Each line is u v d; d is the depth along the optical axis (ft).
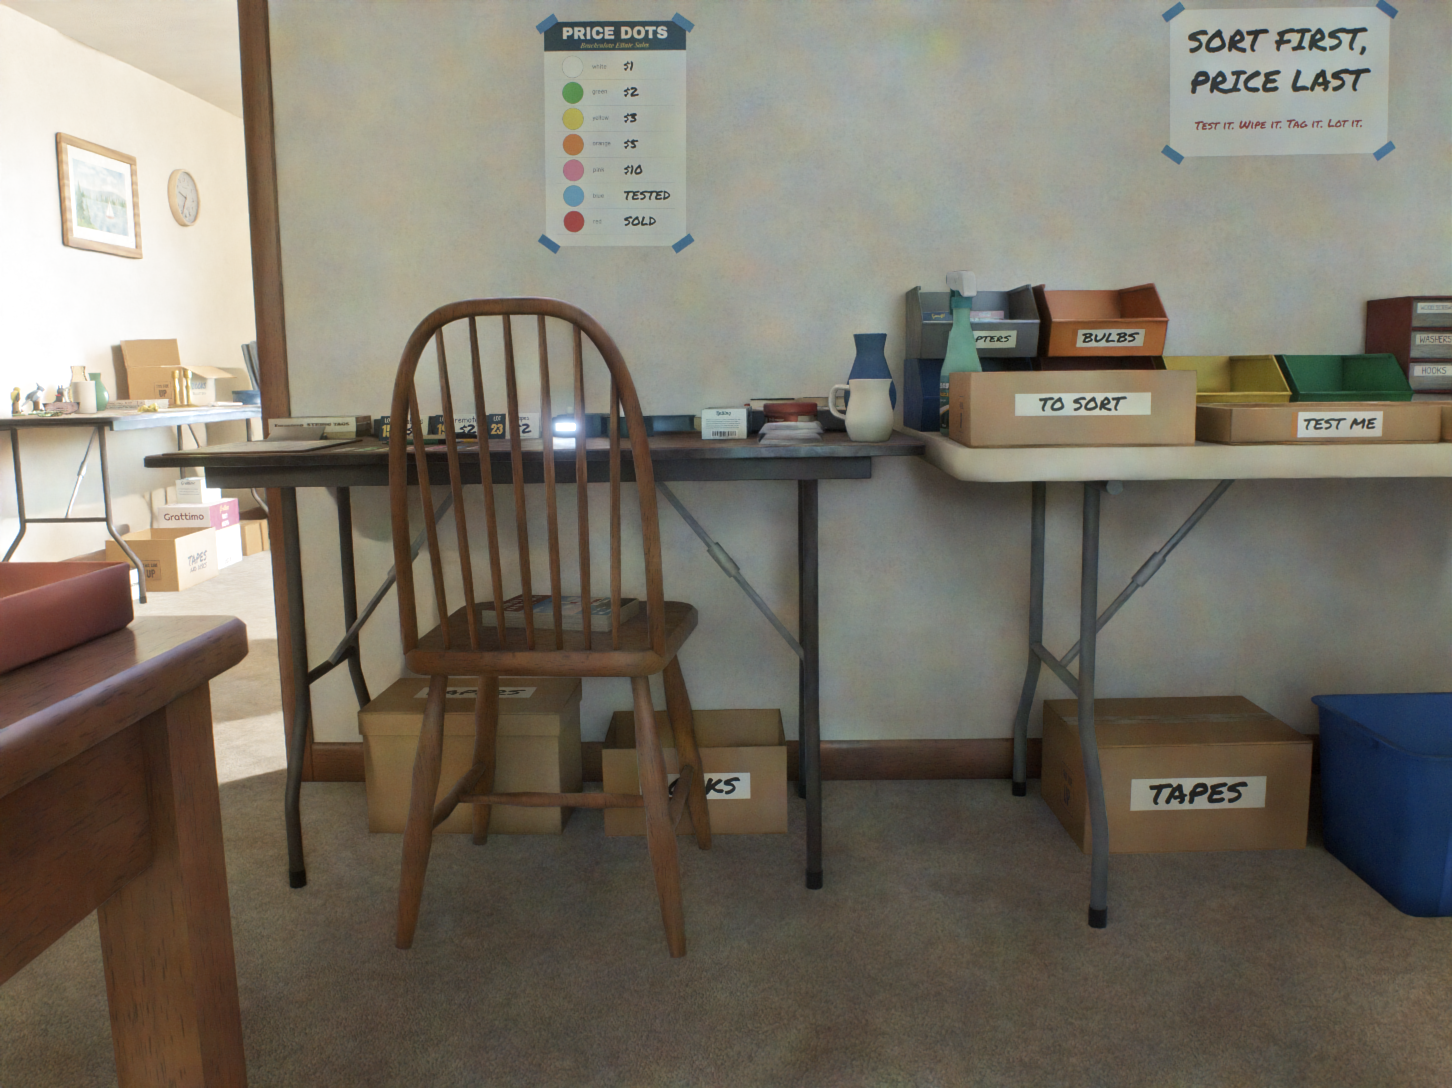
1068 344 6.861
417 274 7.849
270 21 7.641
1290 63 7.469
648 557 5.557
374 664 8.246
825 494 7.974
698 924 6.103
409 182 7.764
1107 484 5.638
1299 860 6.697
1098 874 5.918
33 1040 5.034
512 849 7.114
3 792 1.246
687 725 6.837
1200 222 7.638
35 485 16.578
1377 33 7.423
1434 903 5.913
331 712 8.307
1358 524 7.886
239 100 21.867
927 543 7.999
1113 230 7.664
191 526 17.591
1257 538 7.922
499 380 7.934
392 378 7.954
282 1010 5.292
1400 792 5.916
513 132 7.697
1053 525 7.954
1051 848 6.980
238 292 23.266
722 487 7.989
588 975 5.596
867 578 8.047
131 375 18.609
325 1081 4.738
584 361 7.897
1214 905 6.172
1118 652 8.065
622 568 8.091
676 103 7.633
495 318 7.875
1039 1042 4.941
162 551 15.946
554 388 7.930
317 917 6.225
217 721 9.858
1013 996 5.322
